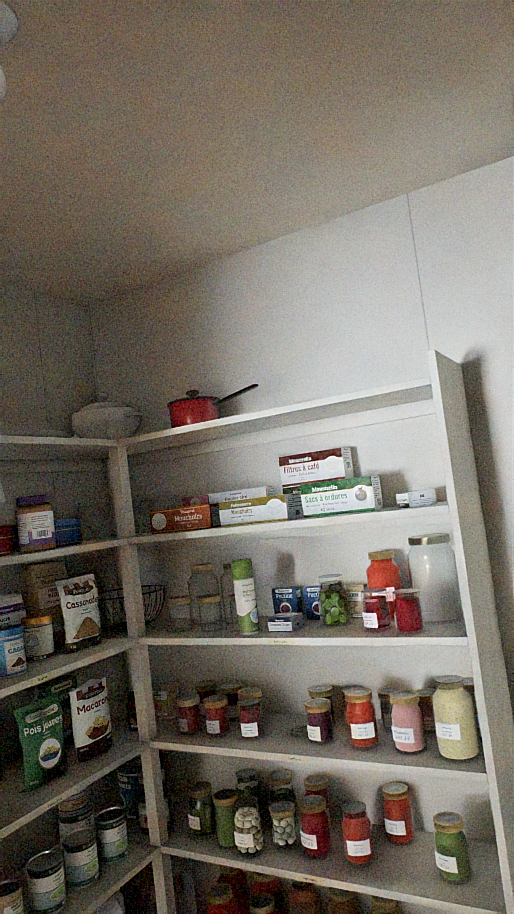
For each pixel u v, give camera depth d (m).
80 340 2.360
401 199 1.823
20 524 1.710
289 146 1.500
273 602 1.940
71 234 1.817
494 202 1.700
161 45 1.127
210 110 1.328
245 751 1.738
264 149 1.500
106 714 1.884
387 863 1.654
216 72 1.215
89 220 1.746
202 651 2.157
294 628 1.750
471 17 1.151
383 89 1.329
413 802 1.805
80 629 1.849
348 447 1.901
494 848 1.663
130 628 1.934
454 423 1.561
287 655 2.000
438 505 1.505
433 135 1.529
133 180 1.567
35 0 0.999
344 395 1.598
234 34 1.122
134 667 1.926
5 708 1.875
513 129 1.546
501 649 1.668
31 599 1.898
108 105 1.272
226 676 2.110
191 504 2.082
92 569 2.251
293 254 1.991
